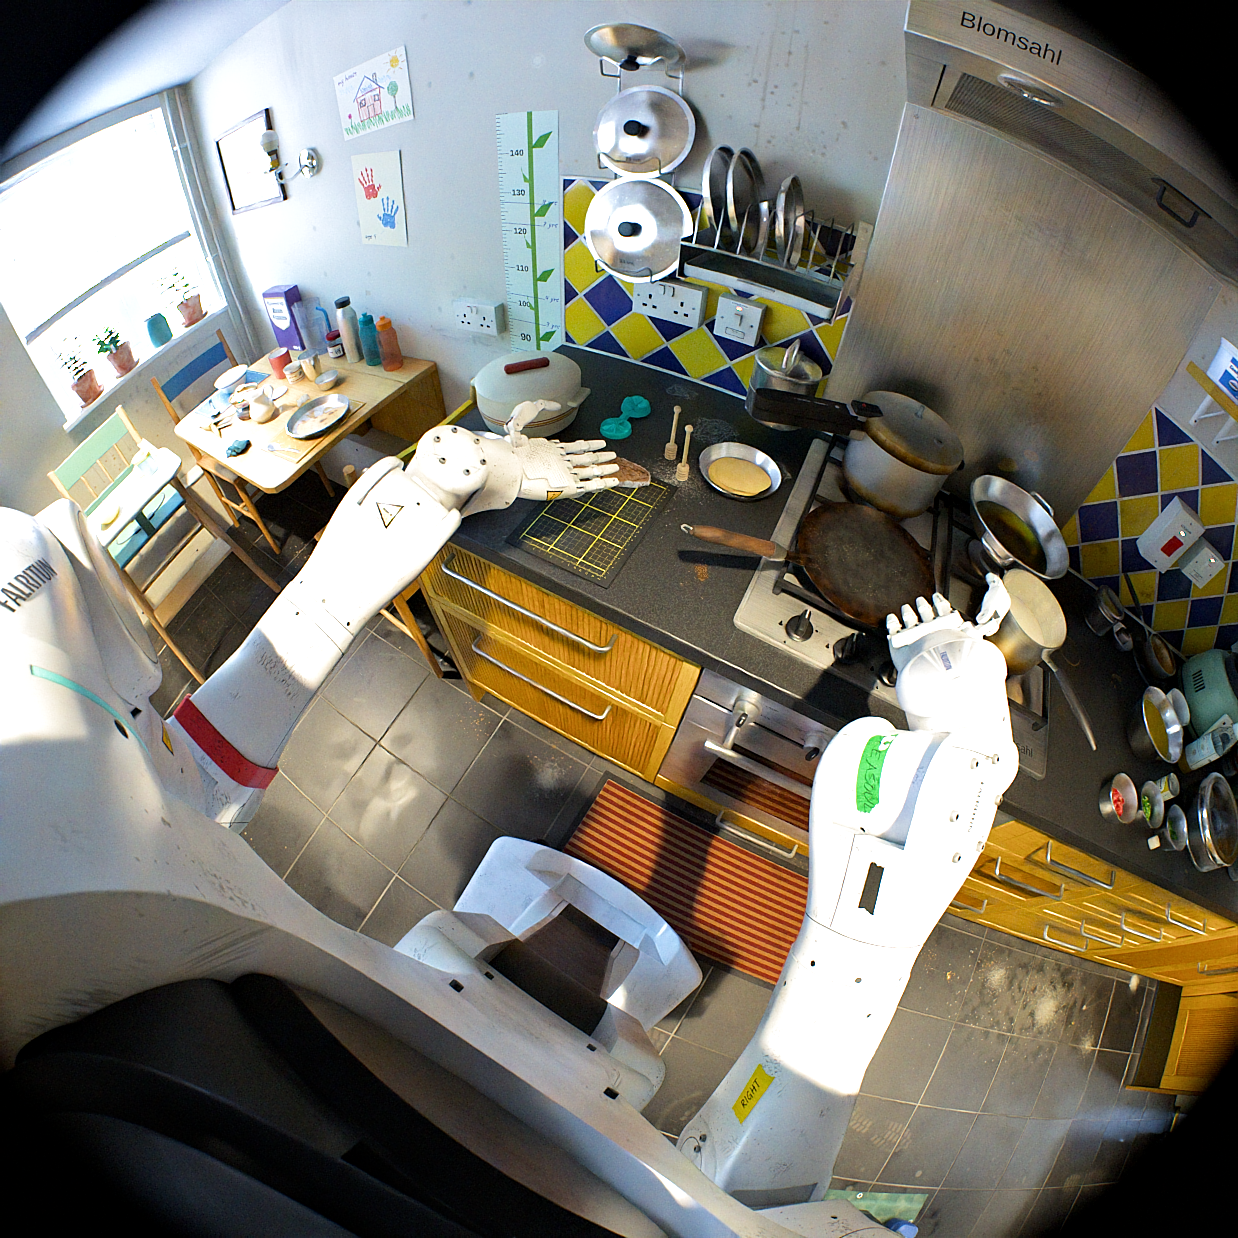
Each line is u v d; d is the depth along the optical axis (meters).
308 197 0.990
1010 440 0.704
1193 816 0.428
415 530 0.410
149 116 0.636
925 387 0.745
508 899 0.928
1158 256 0.286
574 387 0.841
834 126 0.470
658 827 1.373
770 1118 0.174
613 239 0.789
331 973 0.085
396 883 1.240
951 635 0.296
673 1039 1.021
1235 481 0.383
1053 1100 0.663
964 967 1.058
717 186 0.567
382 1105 0.055
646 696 0.897
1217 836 0.380
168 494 1.328
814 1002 0.200
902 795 0.215
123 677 0.122
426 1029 0.096
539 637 0.939
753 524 0.789
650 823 1.380
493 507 0.534
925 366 0.715
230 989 0.061
